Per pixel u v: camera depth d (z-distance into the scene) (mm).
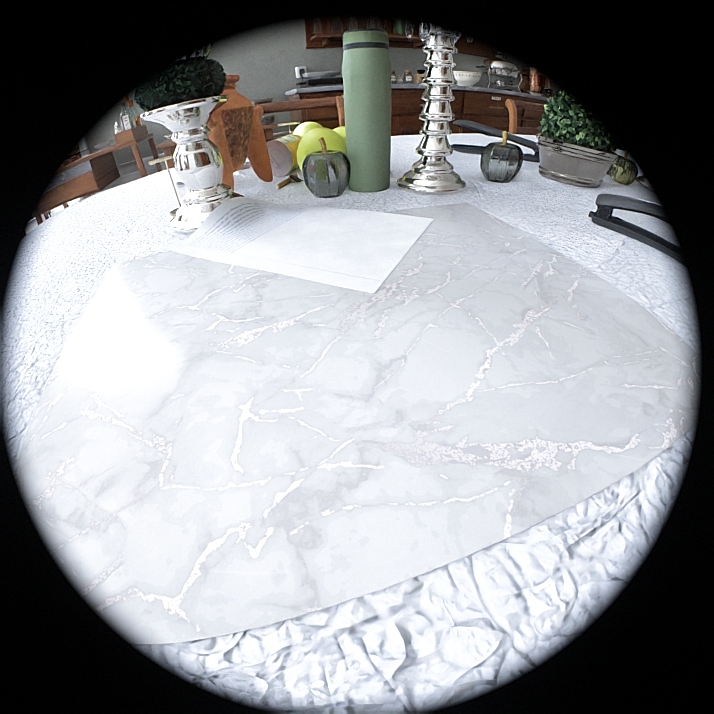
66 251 442
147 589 116
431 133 453
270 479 153
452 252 327
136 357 228
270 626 108
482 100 1995
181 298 288
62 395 202
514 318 238
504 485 144
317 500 144
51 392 205
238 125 480
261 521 138
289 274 307
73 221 591
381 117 437
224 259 344
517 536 127
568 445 156
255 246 365
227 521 138
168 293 297
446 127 451
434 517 136
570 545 121
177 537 133
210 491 149
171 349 232
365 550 127
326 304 265
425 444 163
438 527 132
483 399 182
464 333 228
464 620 106
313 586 118
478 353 211
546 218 408
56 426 181
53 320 283
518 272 292
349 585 118
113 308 285
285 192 549
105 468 159
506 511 135
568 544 122
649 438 153
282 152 614
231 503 145
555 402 177
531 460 152
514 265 302
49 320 284
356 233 376
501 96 1996
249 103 478
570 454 152
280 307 266
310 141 506
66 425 182
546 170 580
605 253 326
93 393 202
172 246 382
